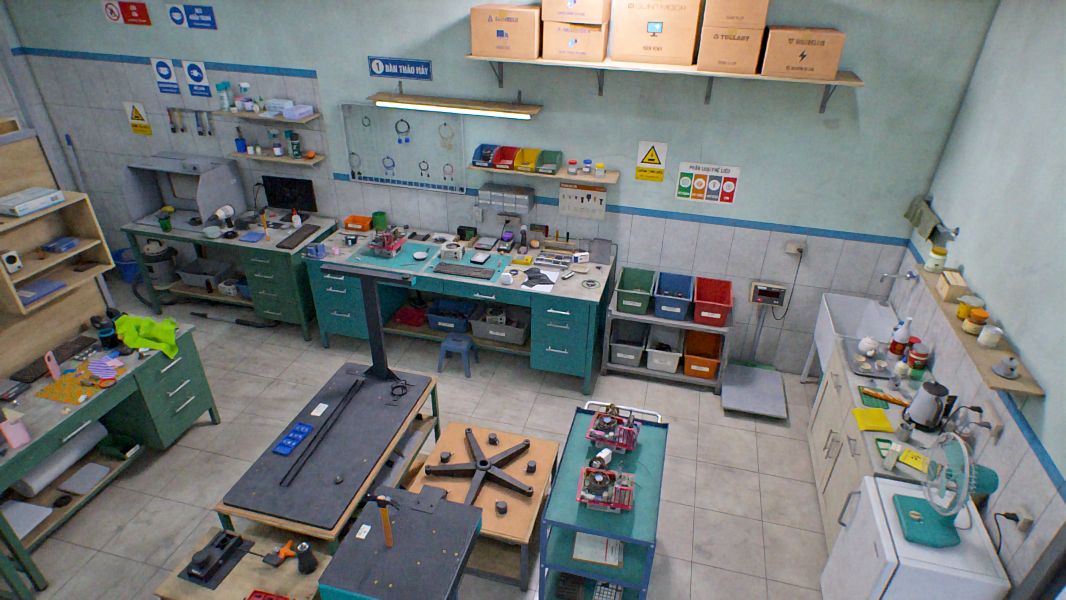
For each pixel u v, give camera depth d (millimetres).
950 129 3754
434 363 4897
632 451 3036
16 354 3411
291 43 4536
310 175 5083
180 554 3345
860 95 3782
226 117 5000
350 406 3283
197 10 4582
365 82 4546
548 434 4226
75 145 5548
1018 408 2624
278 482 2818
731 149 4136
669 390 4674
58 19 4926
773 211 4278
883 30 3582
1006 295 2860
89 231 3544
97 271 3563
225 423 4243
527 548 3042
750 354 4821
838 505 3343
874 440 3028
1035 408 2516
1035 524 2406
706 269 4626
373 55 4426
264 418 4296
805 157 4045
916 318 3837
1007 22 3255
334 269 3162
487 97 4373
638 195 4464
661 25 3689
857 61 3694
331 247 4742
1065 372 2367
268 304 5004
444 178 4714
